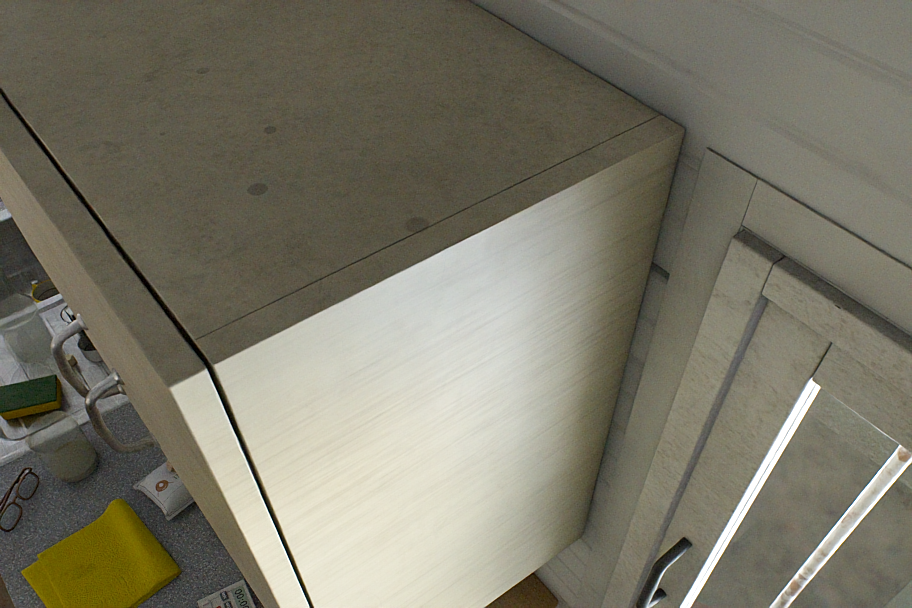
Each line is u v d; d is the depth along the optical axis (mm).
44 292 2058
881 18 339
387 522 554
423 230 402
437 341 443
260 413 388
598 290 520
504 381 523
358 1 559
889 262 393
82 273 419
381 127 460
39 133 460
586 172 431
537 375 547
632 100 475
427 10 549
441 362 460
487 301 447
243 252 393
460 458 558
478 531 672
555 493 728
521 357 515
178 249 395
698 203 478
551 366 551
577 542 900
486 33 528
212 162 441
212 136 456
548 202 420
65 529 1503
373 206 414
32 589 1427
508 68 500
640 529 730
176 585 1428
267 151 446
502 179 428
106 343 651
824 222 412
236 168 437
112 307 373
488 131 456
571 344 548
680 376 580
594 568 892
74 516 1520
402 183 426
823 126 387
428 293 408
